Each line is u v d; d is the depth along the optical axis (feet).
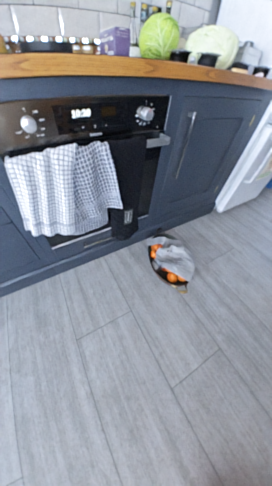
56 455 1.536
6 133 1.251
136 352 2.242
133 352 2.241
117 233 2.498
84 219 2.043
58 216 1.844
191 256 3.137
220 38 1.730
